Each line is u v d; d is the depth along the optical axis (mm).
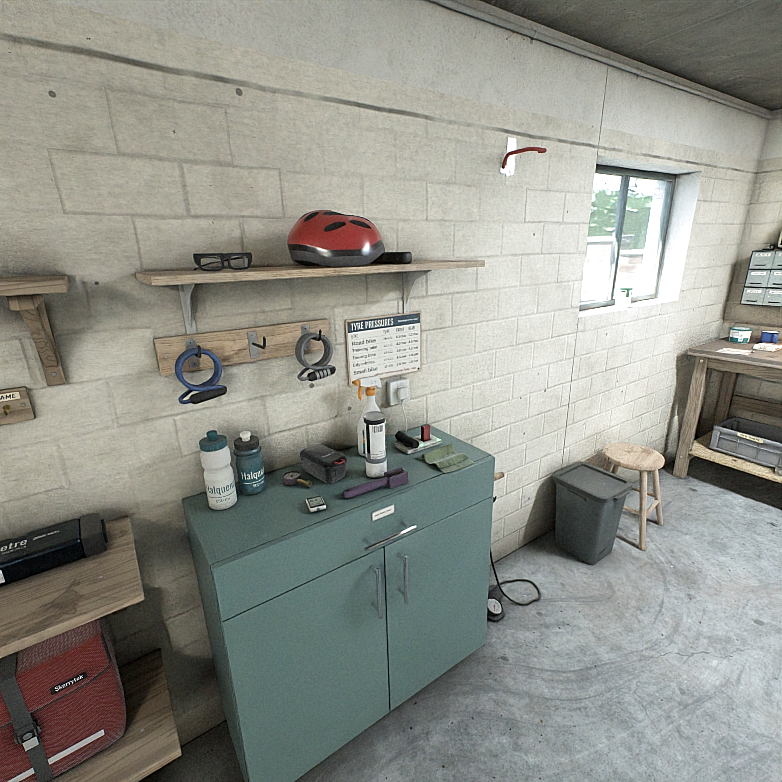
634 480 2935
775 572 2128
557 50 1617
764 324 2925
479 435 1910
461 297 1650
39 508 1052
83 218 964
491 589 2012
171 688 1367
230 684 1095
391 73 1279
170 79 991
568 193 1847
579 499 2139
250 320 1222
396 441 1564
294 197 1208
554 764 1366
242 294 1193
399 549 1280
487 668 1674
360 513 1160
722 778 1329
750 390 3059
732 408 3167
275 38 1089
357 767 1370
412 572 1339
